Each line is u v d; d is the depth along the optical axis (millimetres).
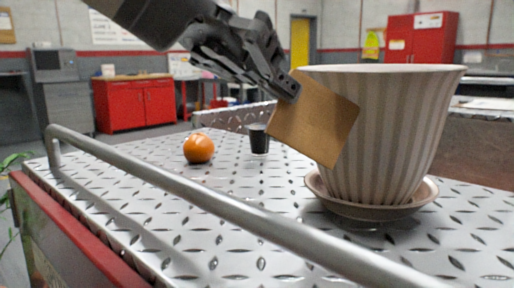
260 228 254
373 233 394
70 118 5237
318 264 221
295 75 355
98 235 428
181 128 6245
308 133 363
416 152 386
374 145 381
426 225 409
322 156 368
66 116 5195
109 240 403
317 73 384
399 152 381
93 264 375
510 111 1147
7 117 5230
